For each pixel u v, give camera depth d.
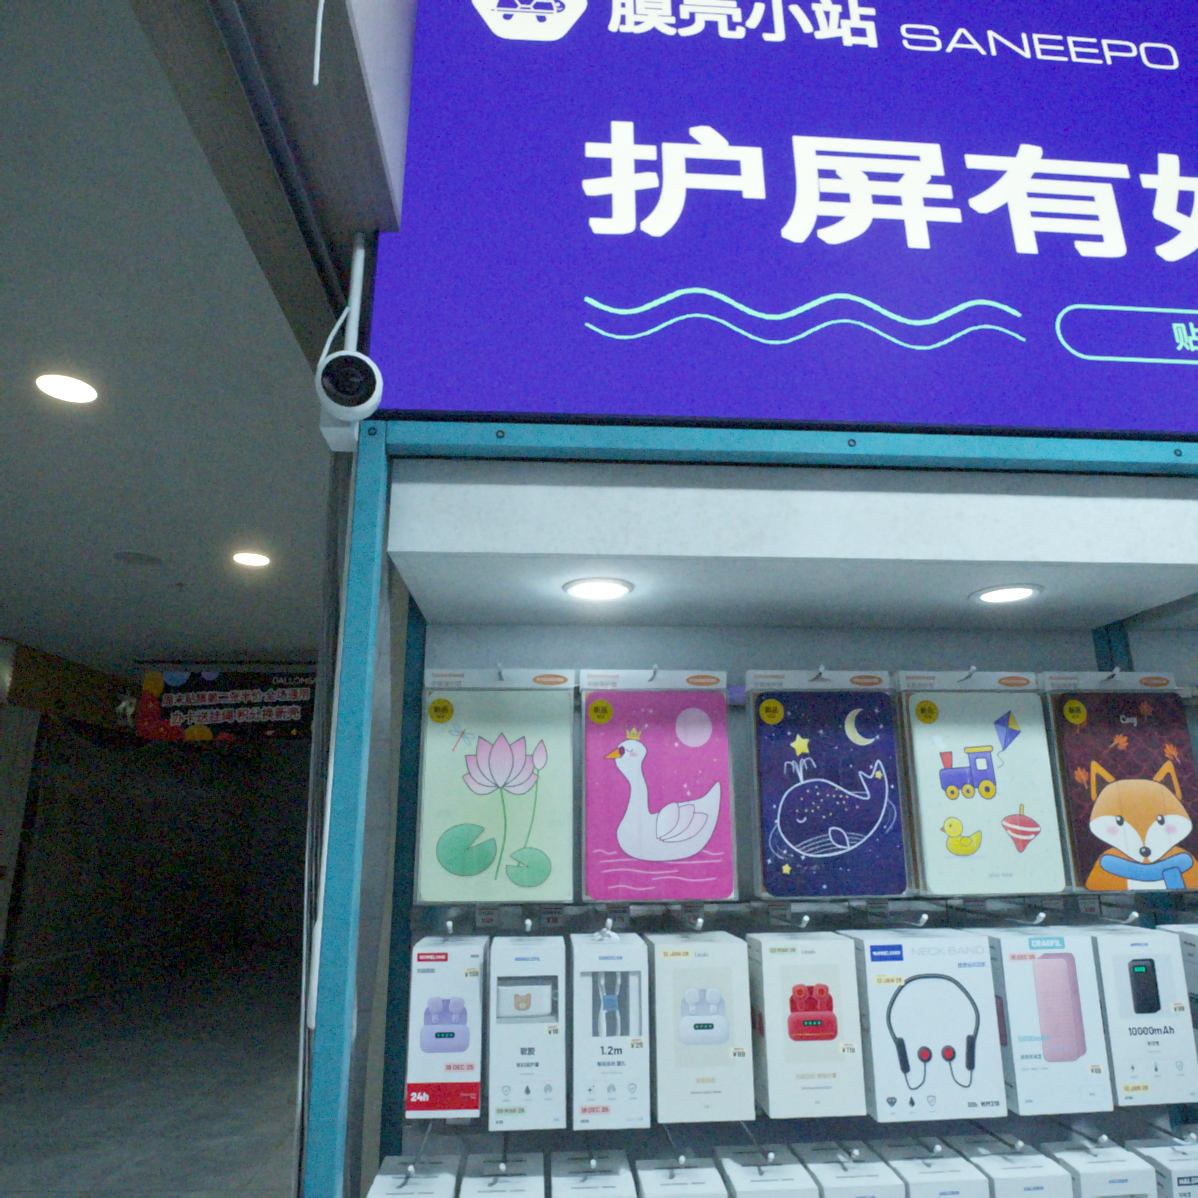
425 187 1.005
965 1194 0.858
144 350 2.912
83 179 2.127
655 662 1.257
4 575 5.536
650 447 0.931
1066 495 0.986
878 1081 0.903
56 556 5.150
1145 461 0.968
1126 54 1.144
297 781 14.199
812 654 1.276
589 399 0.940
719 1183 0.863
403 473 0.940
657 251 1.001
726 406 0.949
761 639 1.278
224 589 5.900
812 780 1.042
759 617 1.218
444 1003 0.895
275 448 3.690
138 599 6.150
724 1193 0.846
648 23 1.100
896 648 1.288
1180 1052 0.930
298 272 1.054
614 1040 0.885
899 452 0.949
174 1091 5.754
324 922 0.775
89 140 2.004
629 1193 0.844
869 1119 1.104
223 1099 5.597
